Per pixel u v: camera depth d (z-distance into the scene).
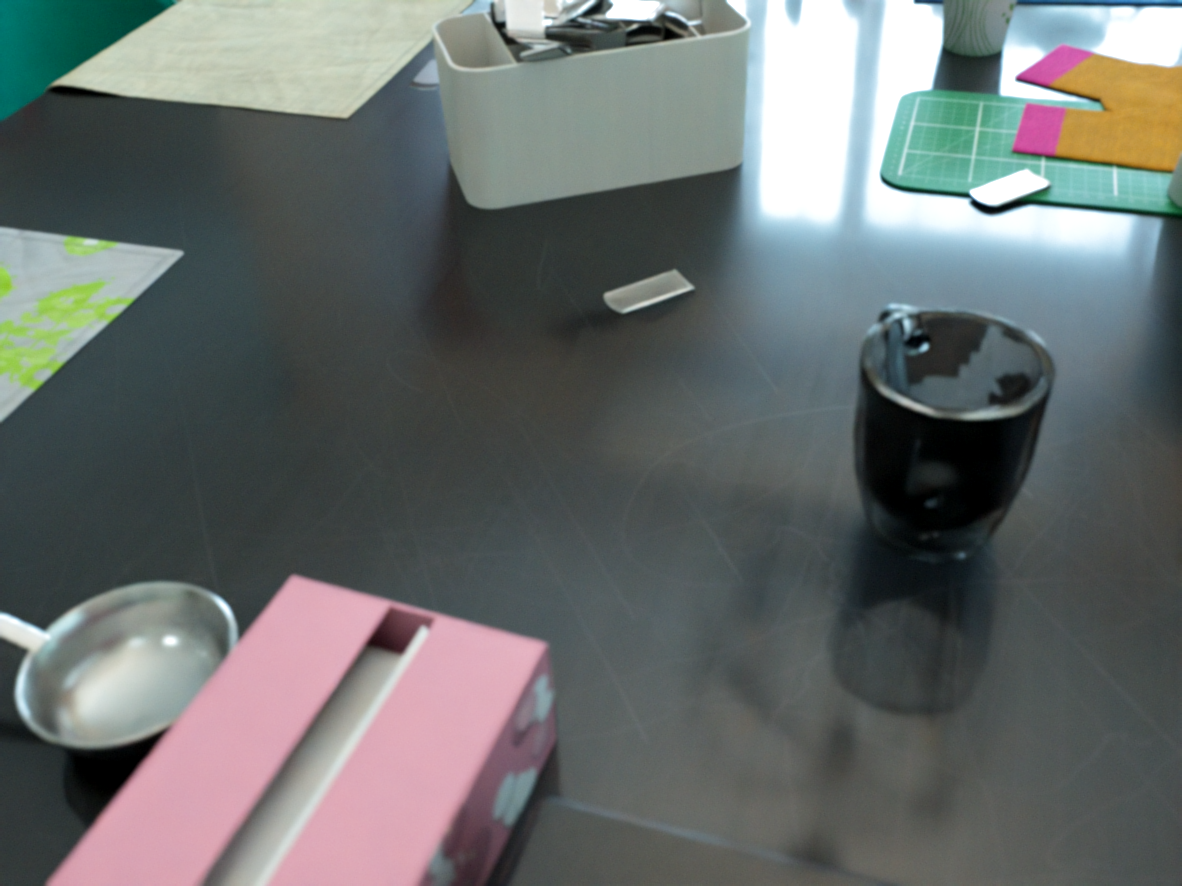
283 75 1.104
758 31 1.141
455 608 0.586
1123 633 0.555
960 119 0.971
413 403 0.714
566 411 0.702
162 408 0.721
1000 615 0.567
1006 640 0.555
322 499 0.652
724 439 0.676
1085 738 0.512
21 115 1.064
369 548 0.621
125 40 1.179
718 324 0.764
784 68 1.071
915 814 0.487
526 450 0.676
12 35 1.423
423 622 0.505
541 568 0.604
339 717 0.487
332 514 0.642
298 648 0.490
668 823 0.489
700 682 0.544
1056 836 0.477
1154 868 0.465
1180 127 0.933
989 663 0.545
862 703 0.531
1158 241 0.819
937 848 0.475
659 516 0.630
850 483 0.643
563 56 0.838
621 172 0.904
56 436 0.705
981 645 0.554
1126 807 0.486
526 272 0.823
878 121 0.980
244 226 0.890
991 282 0.788
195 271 0.843
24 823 0.502
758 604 0.579
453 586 0.597
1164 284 0.778
